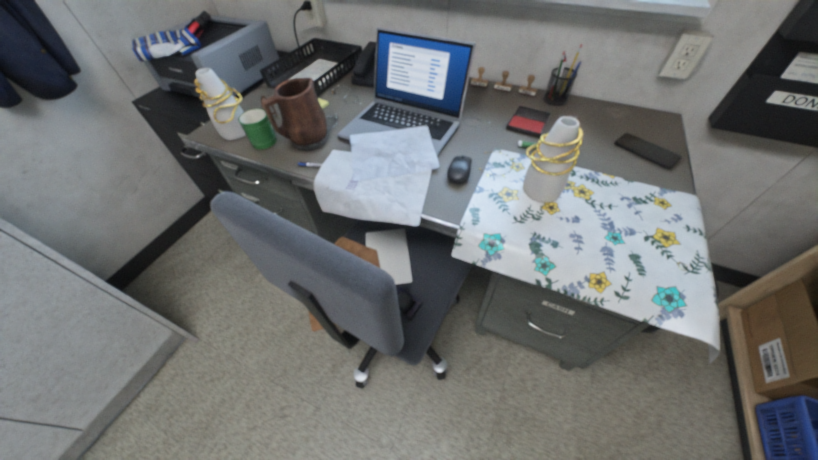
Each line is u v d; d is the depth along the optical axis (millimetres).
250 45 1224
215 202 574
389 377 1213
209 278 1529
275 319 1381
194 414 1153
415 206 785
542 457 1036
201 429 1122
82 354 933
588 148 911
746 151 1014
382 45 989
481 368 1222
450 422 1110
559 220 741
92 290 908
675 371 1187
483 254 725
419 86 997
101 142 1260
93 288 909
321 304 639
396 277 974
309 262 490
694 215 731
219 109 922
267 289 1479
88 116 1198
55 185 1170
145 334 1100
